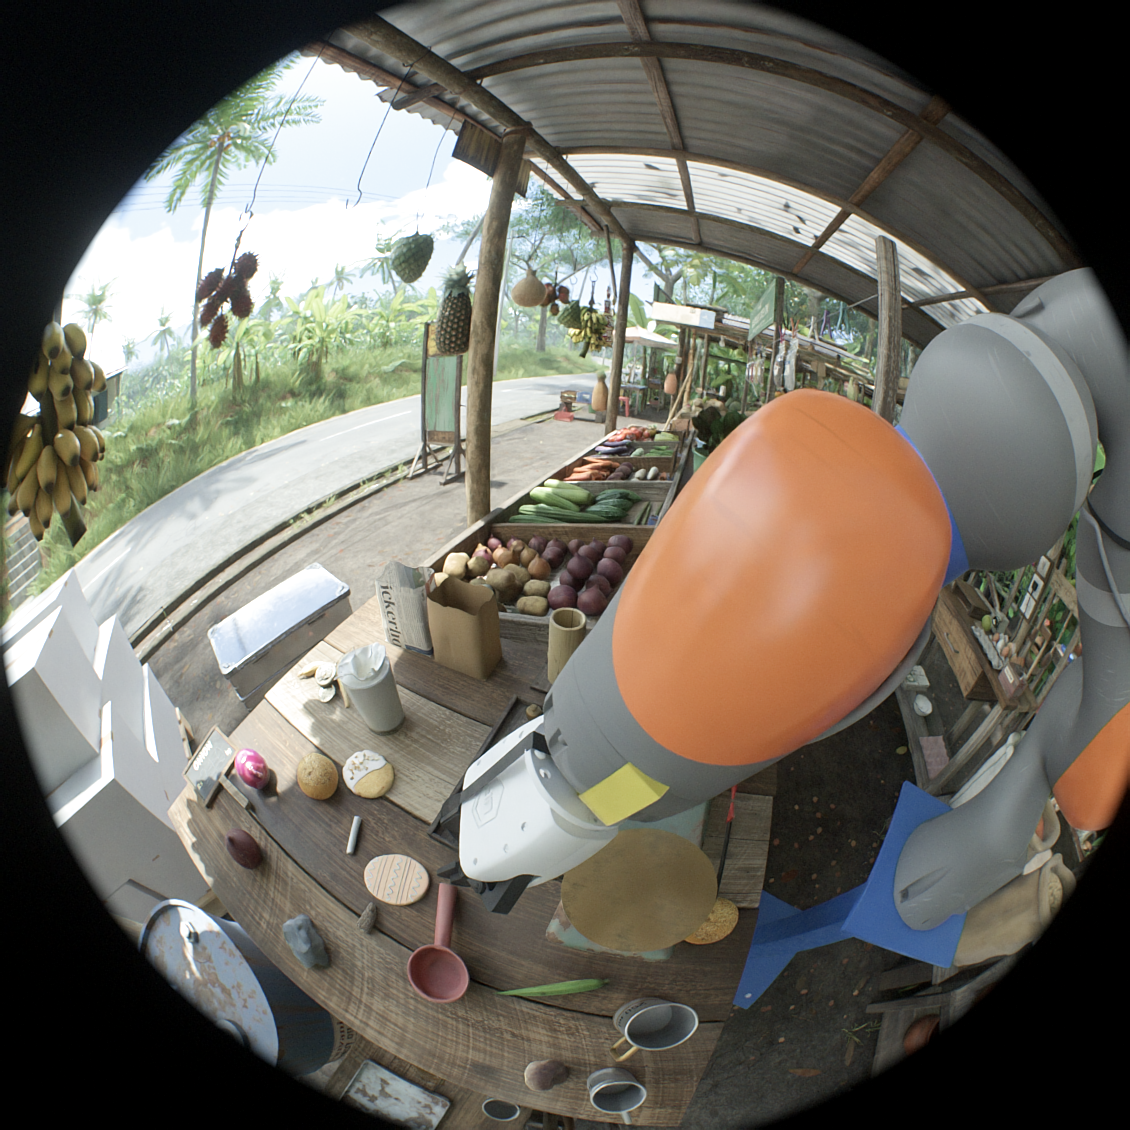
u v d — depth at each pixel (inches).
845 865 31.18
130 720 13.19
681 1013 5.14
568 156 34.28
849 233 31.30
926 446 4.88
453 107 13.94
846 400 4.12
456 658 23.81
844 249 39.33
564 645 22.13
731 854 14.14
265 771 12.81
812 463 3.89
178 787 16.45
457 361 130.47
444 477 146.37
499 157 22.97
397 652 25.15
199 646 52.05
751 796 17.33
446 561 37.27
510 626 29.01
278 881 7.87
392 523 114.70
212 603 65.92
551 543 42.97
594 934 7.56
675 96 12.17
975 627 32.97
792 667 3.94
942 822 9.11
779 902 28.77
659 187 42.92
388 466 159.34
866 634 3.52
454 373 133.92
